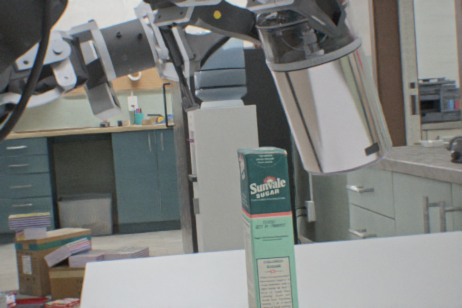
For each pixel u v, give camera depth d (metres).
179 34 0.900
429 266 1.087
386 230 2.260
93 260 4.358
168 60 0.930
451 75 5.119
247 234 0.854
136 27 0.896
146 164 6.698
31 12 0.527
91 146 7.316
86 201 6.715
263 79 5.037
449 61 5.113
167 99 7.371
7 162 6.572
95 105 0.948
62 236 4.669
